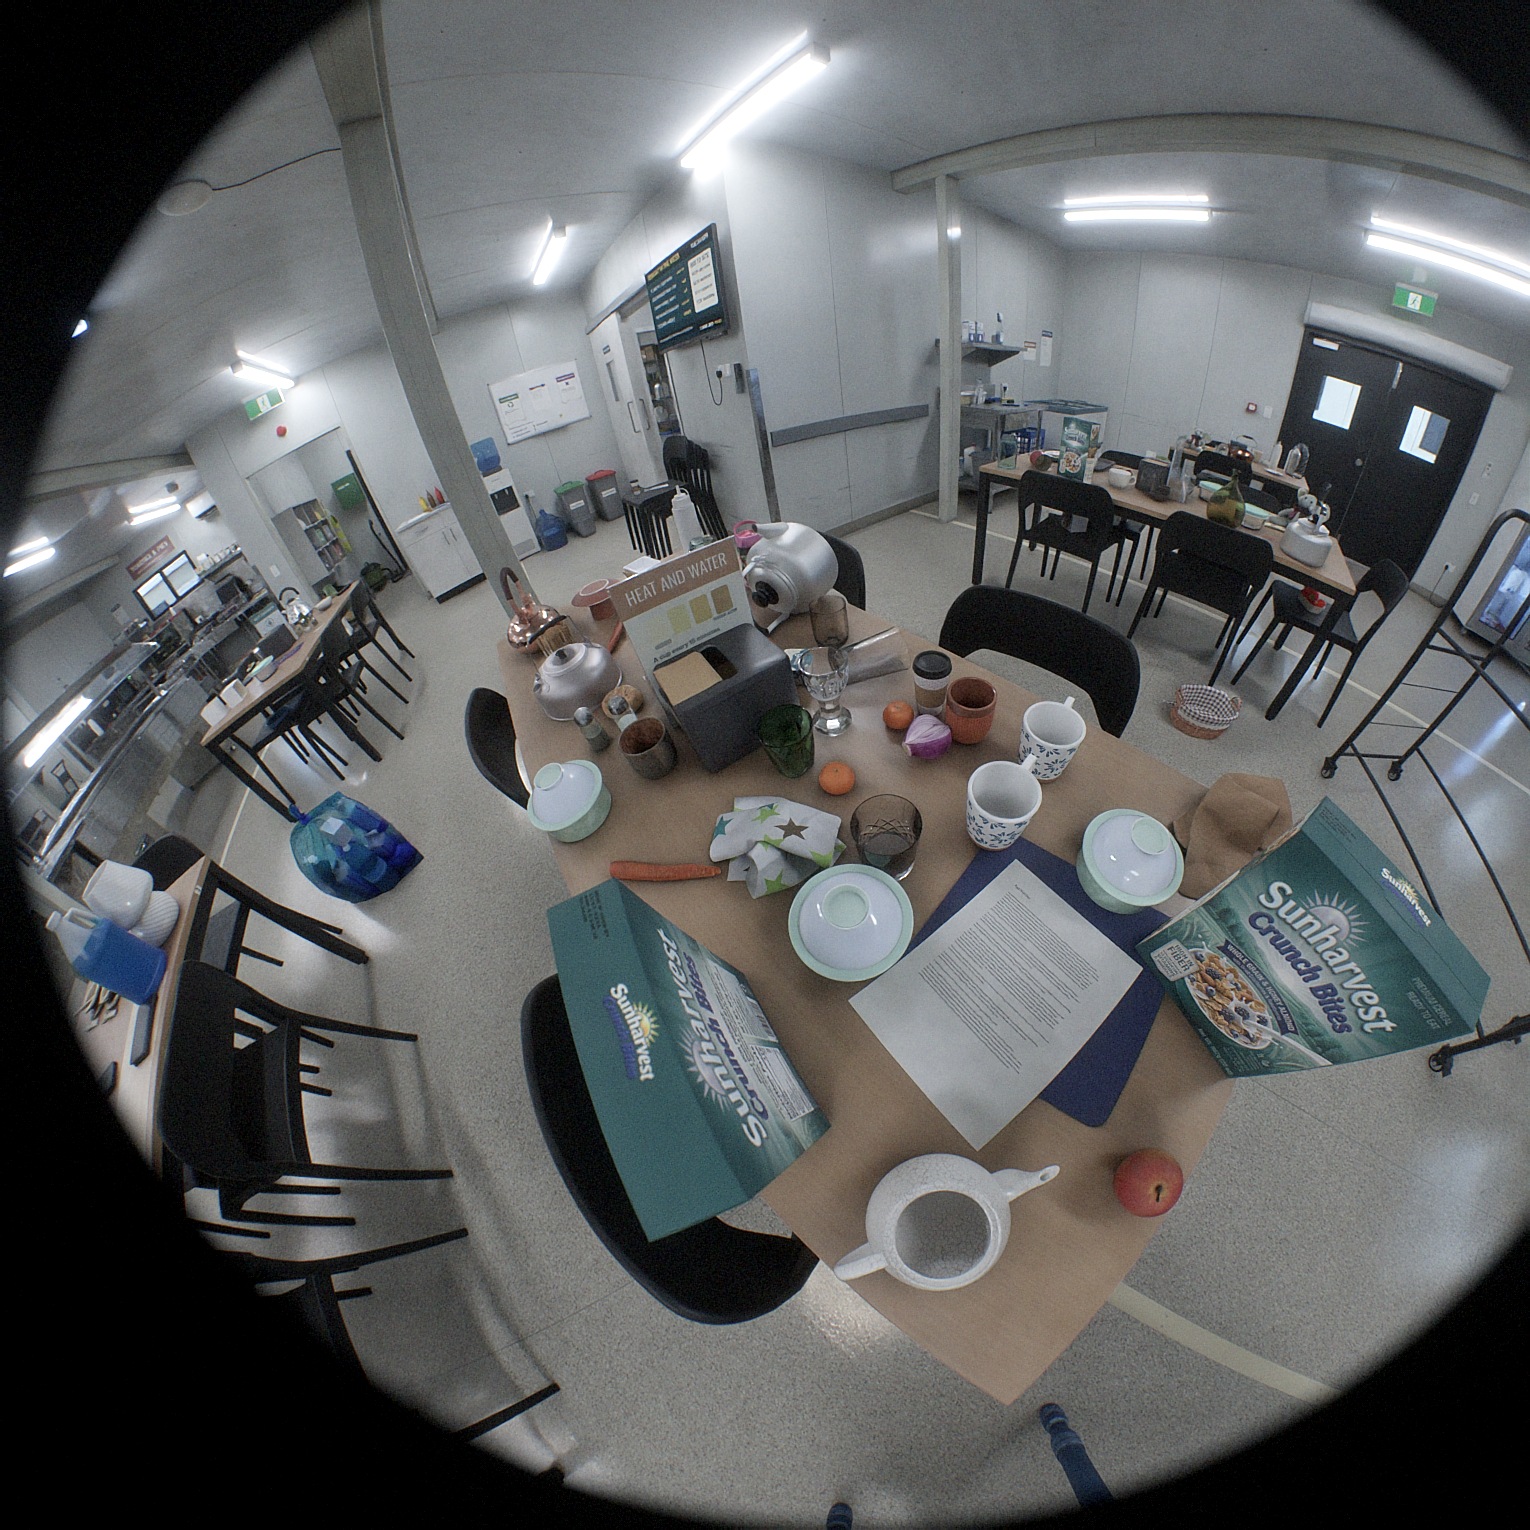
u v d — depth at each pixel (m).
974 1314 0.155
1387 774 1.208
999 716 0.730
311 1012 0.676
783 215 1.629
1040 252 3.022
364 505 3.854
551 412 3.545
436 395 0.911
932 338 2.808
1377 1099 0.444
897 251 2.187
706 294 1.813
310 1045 0.588
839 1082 0.347
